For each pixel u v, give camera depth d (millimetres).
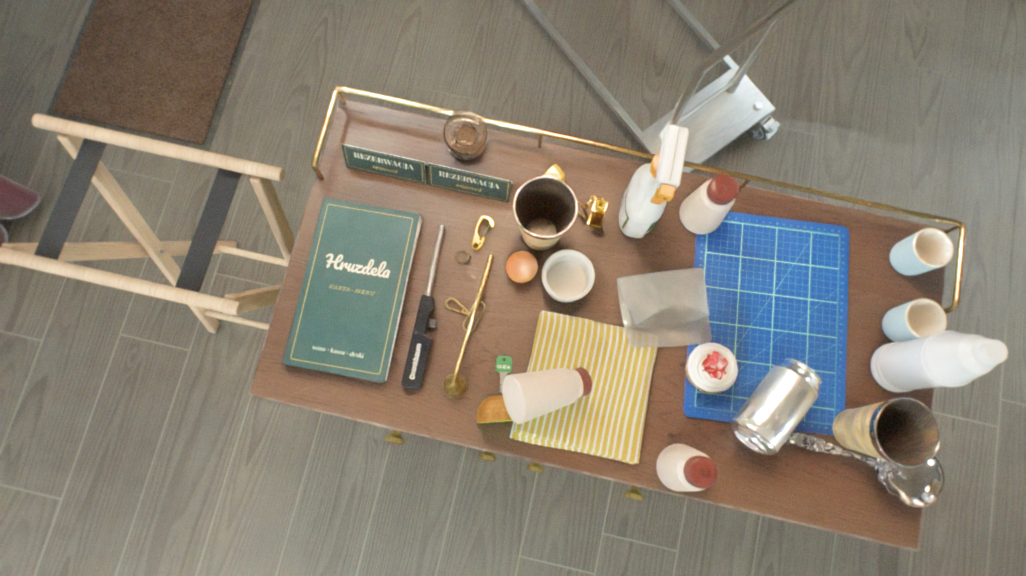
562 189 856
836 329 926
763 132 1890
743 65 1727
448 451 1763
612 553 1717
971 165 1949
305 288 909
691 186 969
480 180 929
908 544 872
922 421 808
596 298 933
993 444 1786
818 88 1992
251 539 1712
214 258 1861
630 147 1946
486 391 905
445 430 894
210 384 1790
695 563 1714
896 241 956
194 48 1979
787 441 886
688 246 951
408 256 921
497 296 932
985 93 1996
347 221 930
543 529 1726
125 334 1815
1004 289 1874
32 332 1812
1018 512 1751
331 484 1742
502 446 891
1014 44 2031
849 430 848
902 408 822
